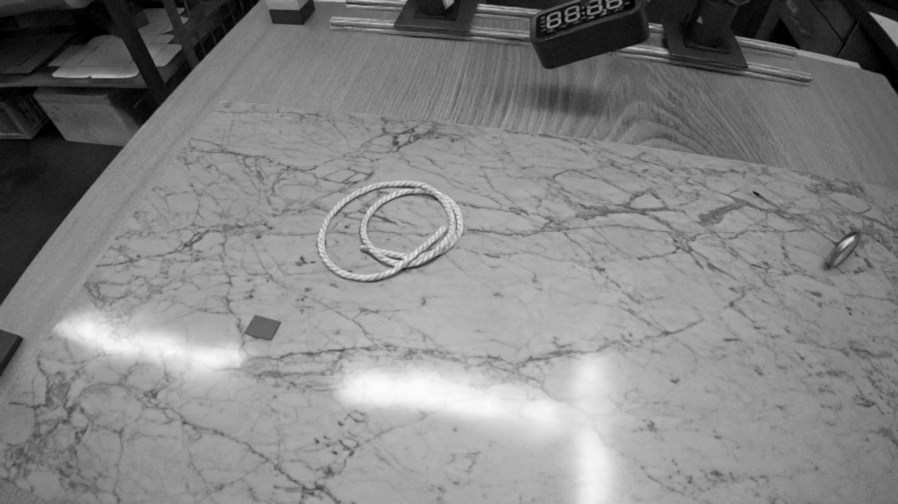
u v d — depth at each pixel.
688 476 0.402
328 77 0.779
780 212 0.590
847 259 0.543
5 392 0.450
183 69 1.538
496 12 0.882
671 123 0.700
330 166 0.647
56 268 0.549
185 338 0.491
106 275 0.541
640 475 0.405
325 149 0.668
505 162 0.648
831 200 0.603
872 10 0.984
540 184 0.622
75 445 0.420
